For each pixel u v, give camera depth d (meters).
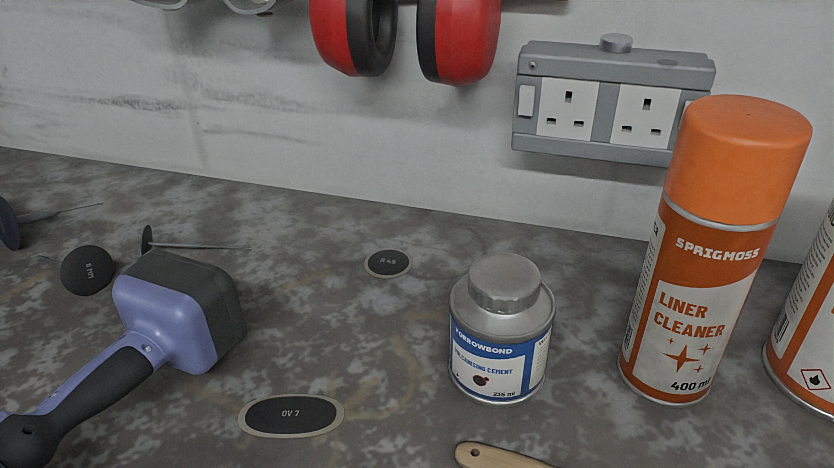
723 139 0.302
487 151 0.571
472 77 0.446
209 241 0.580
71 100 0.684
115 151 0.711
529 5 0.484
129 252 0.567
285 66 0.580
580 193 0.569
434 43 0.423
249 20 0.562
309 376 0.440
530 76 0.471
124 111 0.671
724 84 0.477
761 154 0.298
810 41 0.443
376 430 0.401
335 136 0.610
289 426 0.402
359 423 0.406
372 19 0.472
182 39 0.595
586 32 0.484
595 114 0.474
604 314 0.490
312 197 0.644
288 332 0.478
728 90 0.479
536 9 0.484
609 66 0.449
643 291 0.389
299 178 0.655
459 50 0.422
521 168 0.572
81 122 0.699
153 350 0.381
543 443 0.391
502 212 0.606
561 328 0.477
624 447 0.388
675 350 0.384
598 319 0.485
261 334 0.476
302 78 0.582
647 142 0.475
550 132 0.493
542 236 0.580
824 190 0.503
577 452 0.385
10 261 0.558
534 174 0.571
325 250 0.566
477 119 0.555
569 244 0.569
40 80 0.679
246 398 0.424
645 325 0.393
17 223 0.549
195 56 0.602
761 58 0.459
